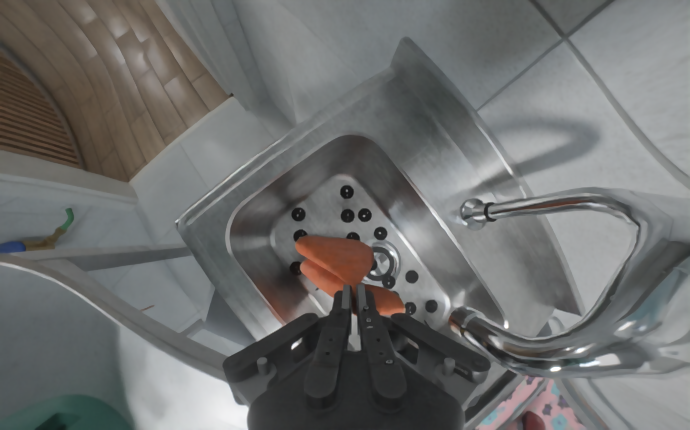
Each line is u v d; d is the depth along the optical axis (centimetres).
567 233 18.8
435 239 27.9
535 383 23.8
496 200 25.0
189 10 47.4
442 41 18.3
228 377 8.0
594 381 25.3
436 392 6.8
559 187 17.2
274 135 110.2
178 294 99.8
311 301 33.7
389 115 24.9
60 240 71.8
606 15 8.4
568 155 14.5
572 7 8.9
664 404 19.5
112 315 18.8
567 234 18.9
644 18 7.9
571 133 13.2
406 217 31.1
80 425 15.4
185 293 100.2
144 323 21.3
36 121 81.8
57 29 105.4
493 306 25.1
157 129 105.9
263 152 23.3
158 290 99.0
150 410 17.6
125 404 17.4
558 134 14.4
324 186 36.0
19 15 104.5
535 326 24.2
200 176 105.8
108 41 107.4
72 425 15.3
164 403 17.9
